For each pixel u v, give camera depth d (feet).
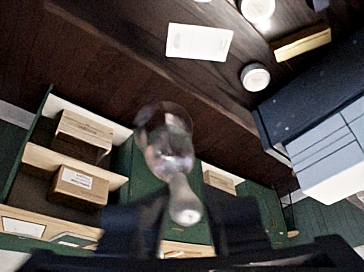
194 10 1.004
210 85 1.371
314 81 1.189
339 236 0.276
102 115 5.555
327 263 0.247
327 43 1.152
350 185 1.074
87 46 4.165
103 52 4.313
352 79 1.003
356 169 0.926
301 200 10.035
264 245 0.283
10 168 4.380
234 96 1.451
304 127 1.155
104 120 5.327
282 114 1.298
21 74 4.445
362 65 0.980
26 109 5.262
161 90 5.209
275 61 1.250
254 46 1.171
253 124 1.679
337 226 8.266
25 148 3.814
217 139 6.779
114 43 1.106
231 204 0.348
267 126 1.357
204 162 7.132
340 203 8.542
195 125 6.230
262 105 1.452
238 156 7.585
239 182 8.324
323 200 1.202
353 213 7.964
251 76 1.244
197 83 1.353
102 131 5.303
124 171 5.235
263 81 1.276
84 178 4.457
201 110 5.799
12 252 3.654
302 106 1.203
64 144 5.400
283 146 1.281
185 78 1.319
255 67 1.220
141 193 4.873
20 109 5.191
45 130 5.402
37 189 4.541
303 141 1.165
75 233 3.646
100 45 4.184
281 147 1.287
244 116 1.605
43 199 4.525
